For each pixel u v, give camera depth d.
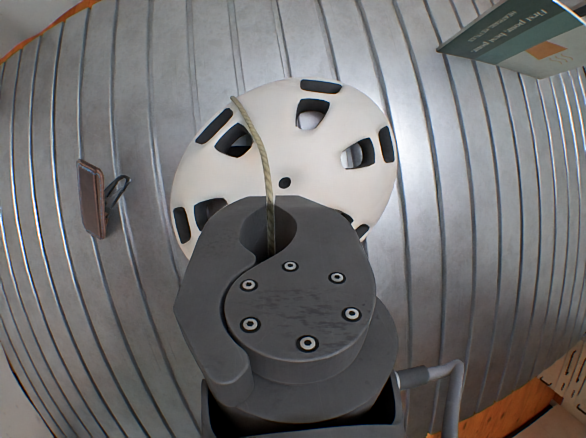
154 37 0.312
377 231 0.363
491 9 0.201
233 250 0.101
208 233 0.111
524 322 0.409
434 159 0.366
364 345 0.079
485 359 0.408
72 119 0.314
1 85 0.288
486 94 0.355
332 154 0.215
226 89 0.330
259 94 0.228
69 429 0.366
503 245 0.383
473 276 0.391
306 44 0.330
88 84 0.310
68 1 0.265
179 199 0.237
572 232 0.401
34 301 0.334
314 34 0.329
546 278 0.403
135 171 0.331
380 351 0.077
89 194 0.281
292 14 0.324
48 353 0.345
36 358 0.344
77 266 0.337
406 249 0.378
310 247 0.104
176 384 0.372
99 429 0.369
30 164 0.313
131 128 0.325
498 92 0.356
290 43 0.329
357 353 0.074
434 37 0.340
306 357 0.062
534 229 0.387
